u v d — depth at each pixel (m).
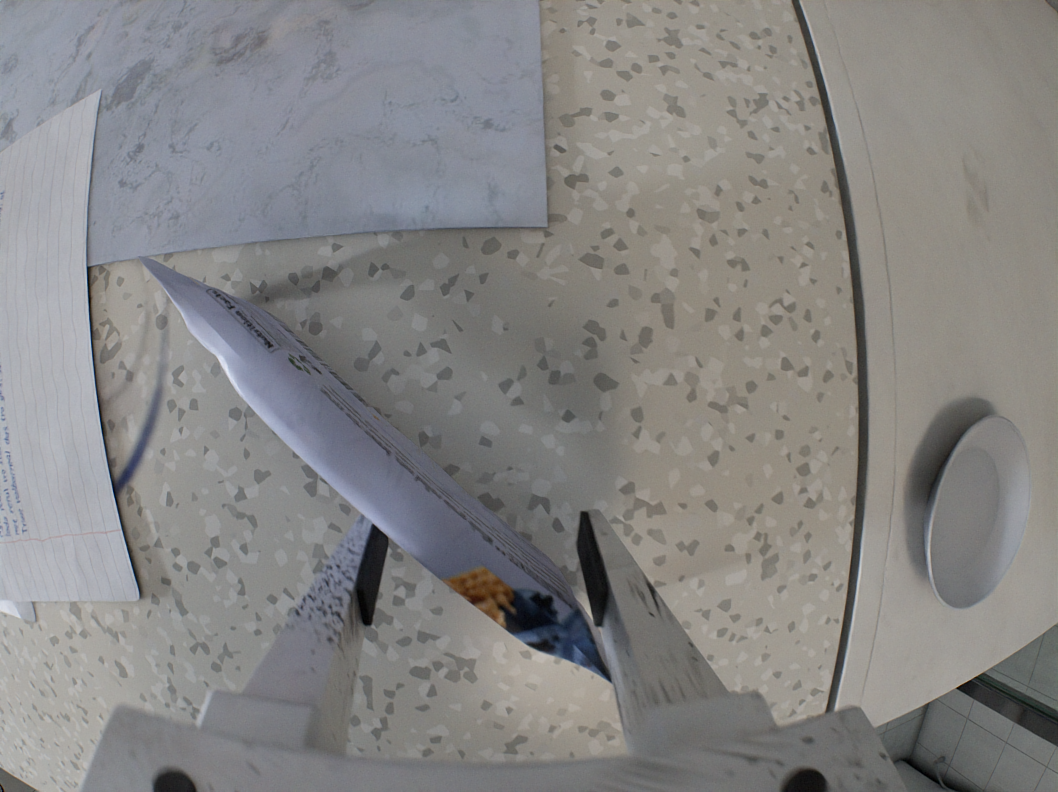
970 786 0.881
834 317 0.185
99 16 0.148
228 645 0.161
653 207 0.177
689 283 0.179
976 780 0.868
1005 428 0.180
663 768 0.054
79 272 0.152
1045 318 0.204
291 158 0.162
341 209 0.164
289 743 0.065
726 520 0.180
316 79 0.163
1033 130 0.208
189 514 0.161
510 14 0.170
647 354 0.177
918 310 0.190
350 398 0.133
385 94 0.165
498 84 0.169
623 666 0.100
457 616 0.170
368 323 0.168
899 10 0.194
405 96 0.166
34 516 0.150
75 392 0.153
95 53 0.149
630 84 0.177
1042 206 0.206
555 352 0.174
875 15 0.192
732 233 0.180
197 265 0.161
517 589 0.118
